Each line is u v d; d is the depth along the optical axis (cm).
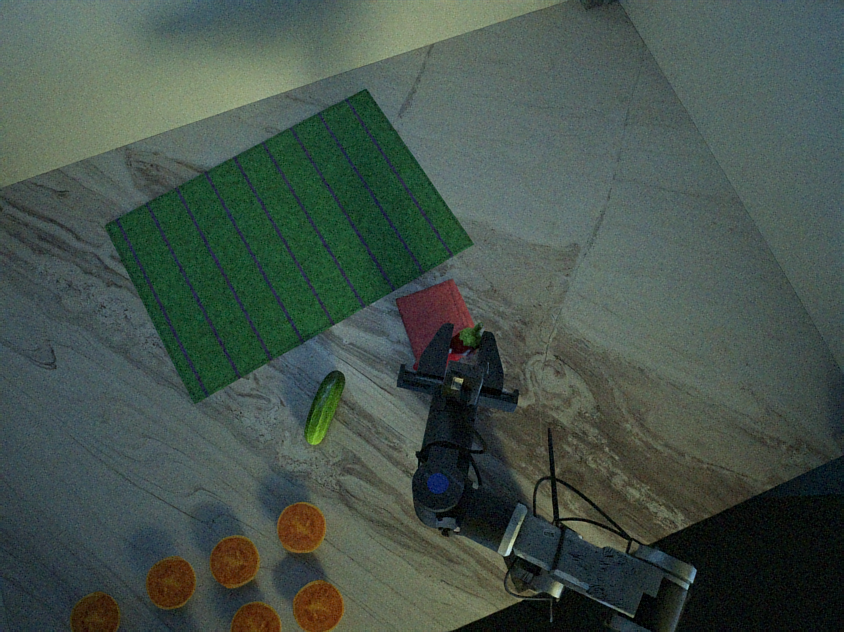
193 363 116.6
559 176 128.5
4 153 119.5
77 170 128.9
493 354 83.4
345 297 120.4
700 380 116.1
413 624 104.0
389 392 115.5
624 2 139.7
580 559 67.6
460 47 137.8
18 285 121.5
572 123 132.2
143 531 108.3
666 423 113.8
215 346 117.6
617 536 108.1
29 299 120.7
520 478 111.0
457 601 105.1
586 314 119.9
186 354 117.1
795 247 116.9
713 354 117.6
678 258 123.2
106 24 102.5
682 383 116.0
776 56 105.1
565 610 188.4
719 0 112.7
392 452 112.3
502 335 118.6
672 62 131.6
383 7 122.7
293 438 113.0
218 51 117.1
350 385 115.8
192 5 105.6
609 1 141.6
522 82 135.1
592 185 127.9
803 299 119.7
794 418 114.0
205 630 103.7
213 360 116.8
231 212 125.6
